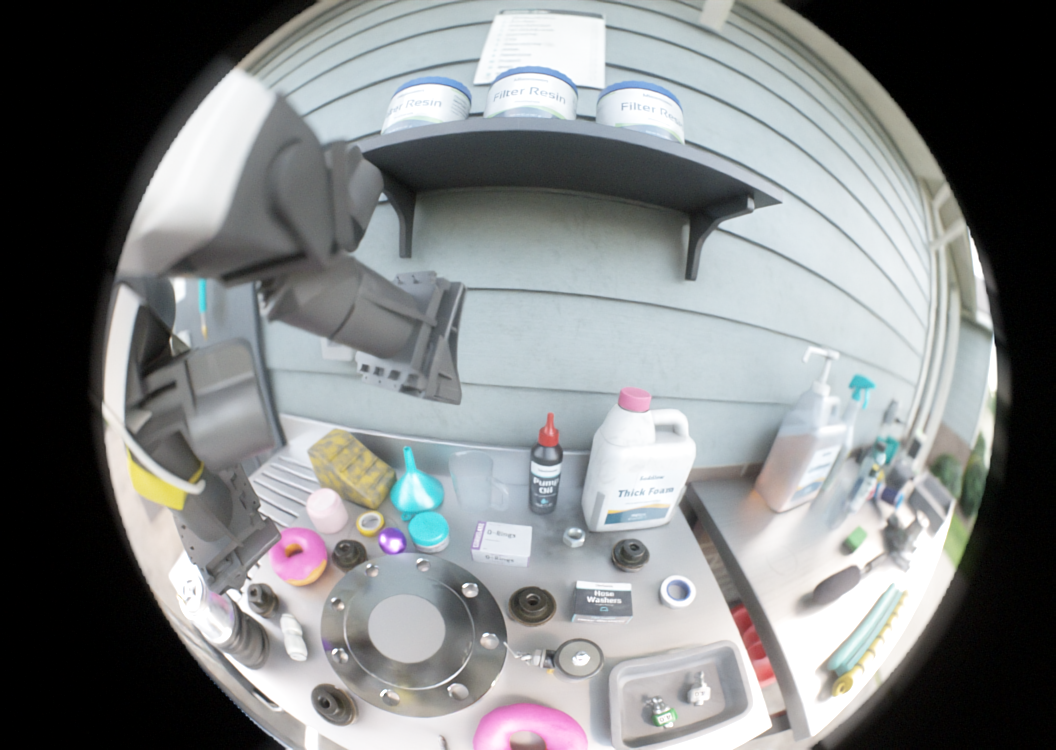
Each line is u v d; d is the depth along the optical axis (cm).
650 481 35.7
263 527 11.1
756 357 43.5
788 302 39.2
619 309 40.9
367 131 26.7
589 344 42.4
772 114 23.5
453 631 20.5
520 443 48.3
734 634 19.6
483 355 42.6
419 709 10.4
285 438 48.2
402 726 8.2
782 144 26.8
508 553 31.7
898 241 27.1
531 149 21.2
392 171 23.2
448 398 25.2
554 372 43.6
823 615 15.5
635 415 34.0
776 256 36.7
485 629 21.6
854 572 16.3
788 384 45.3
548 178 29.3
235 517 9.0
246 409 8.2
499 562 32.4
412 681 13.3
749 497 45.8
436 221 35.2
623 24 17.5
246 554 8.8
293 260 7.8
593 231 36.5
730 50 16.5
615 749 7.6
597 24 17.9
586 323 41.5
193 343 34.5
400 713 9.2
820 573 23.2
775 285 38.4
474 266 37.6
